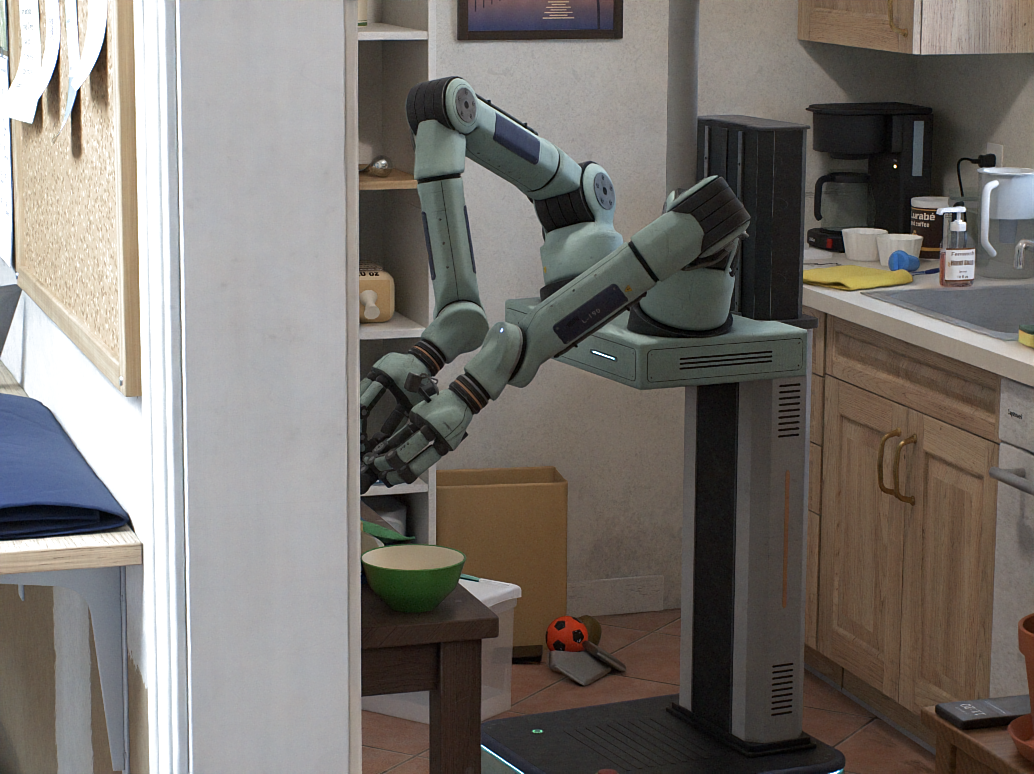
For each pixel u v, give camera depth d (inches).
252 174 73.83
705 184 152.15
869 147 245.18
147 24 73.67
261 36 73.22
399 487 230.95
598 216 183.06
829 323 224.03
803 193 177.64
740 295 179.31
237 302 74.34
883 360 214.61
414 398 170.18
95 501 83.69
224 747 76.56
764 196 176.34
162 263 74.16
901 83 256.19
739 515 181.28
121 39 78.31
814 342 227.67
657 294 169.72
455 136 171.35
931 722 124.77
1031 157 235.96
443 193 170.71
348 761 77.85
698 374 169.98
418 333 228.99
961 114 248.13
